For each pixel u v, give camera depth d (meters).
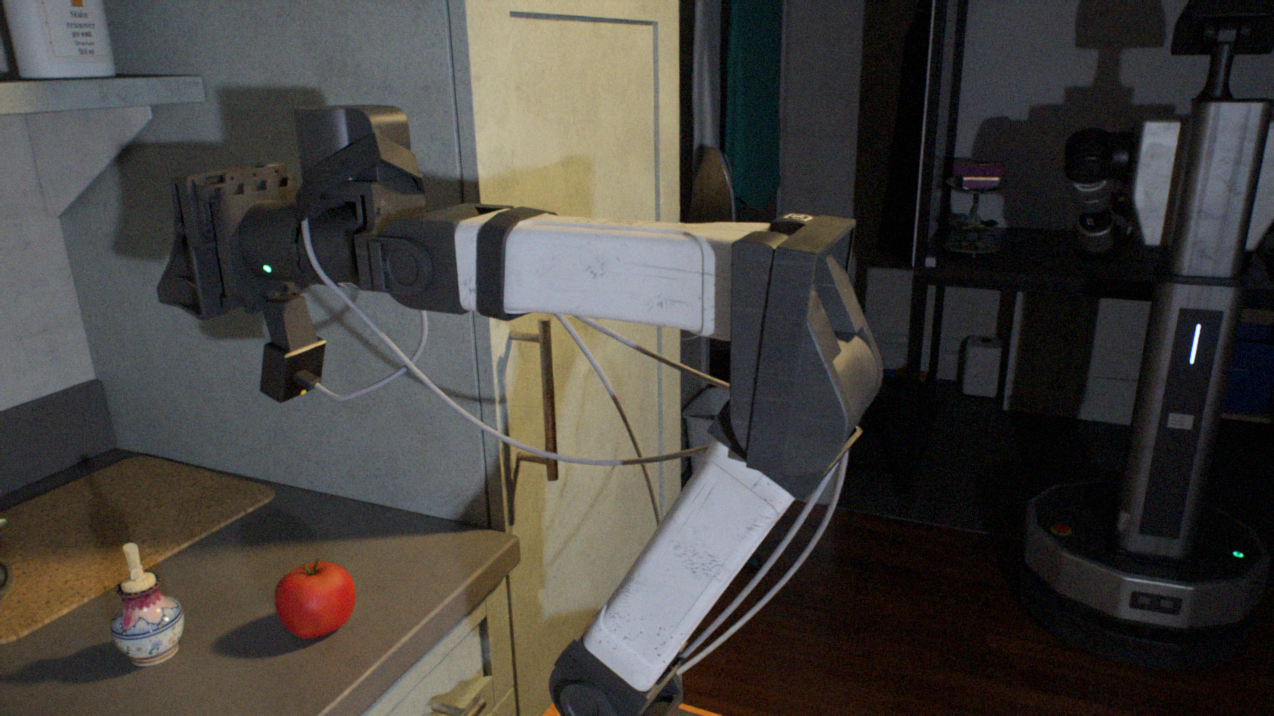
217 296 0.642
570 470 1.047
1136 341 3.297
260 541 0.894
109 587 0.816
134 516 0.940
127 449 1.120
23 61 0.809
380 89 0.805
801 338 0.445
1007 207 3.179
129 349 1.059
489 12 0.780
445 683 0.852
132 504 0.966
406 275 0.553
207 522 0.925
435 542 0.885
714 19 2.522
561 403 1.007
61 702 0.670
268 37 0.837
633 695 0.585
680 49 2.719
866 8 3.646
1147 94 2.906
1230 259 1.806
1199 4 1.856
